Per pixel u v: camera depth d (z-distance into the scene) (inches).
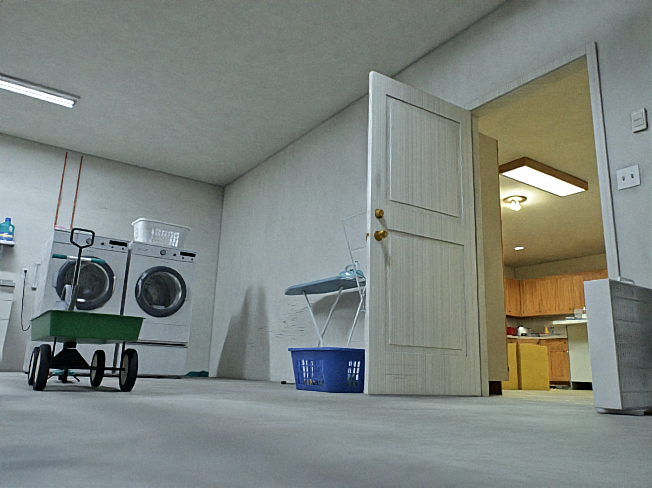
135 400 72.76
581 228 326.96
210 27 161.96
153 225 216.00
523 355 232.46
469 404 94.11
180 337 210.77
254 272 252.06
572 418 68.74
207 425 44.84
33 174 247.74
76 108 216.73
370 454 32.13
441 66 164.66
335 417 57.27
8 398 67.00
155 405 65.03
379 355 116.40
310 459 29.52
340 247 194.68
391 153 130.28
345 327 183.84
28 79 195.73
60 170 254.90
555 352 380.47
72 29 165.38
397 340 120.13
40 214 246.32
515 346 232.60
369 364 114.48
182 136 239.51
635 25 114.22
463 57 157.12
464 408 81.80
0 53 179.76
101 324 91.10
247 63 180.35
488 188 169.13
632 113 110.82
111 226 263.84
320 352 127.18
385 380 116.01
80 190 258.50
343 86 192.67
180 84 195.36
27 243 241.02
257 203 262.34
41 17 160.14
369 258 120.29
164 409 59.59
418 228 130.30
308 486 22.61
